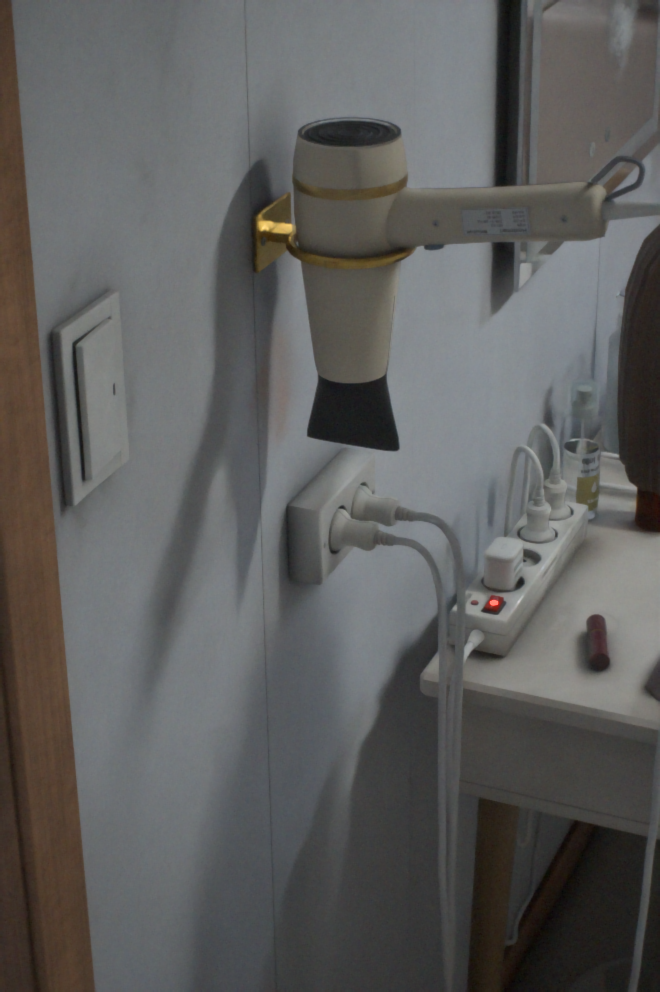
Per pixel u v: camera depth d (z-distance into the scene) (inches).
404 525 74.65
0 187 44.28
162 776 58.63
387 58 65.14
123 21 48.89
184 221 53.79
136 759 56.80
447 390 76.56
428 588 78.59
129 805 56.89
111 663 54.32
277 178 58.84
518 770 74.55
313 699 69.00
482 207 55.24
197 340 55.79
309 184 56.03
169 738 58.62
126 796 56.61
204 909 63.28
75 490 50.17
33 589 48.78
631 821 73.48
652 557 80.25
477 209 55.18
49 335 48.25
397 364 70.97
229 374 58.12
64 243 48.14
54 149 46.96
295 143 59.59
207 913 63.56
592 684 71.95
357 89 63.27
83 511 51.37
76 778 53.57
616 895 107.41
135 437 53.34
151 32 50.28
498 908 79.06
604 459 88.20
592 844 111.44
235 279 57.38
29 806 50.50
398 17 65.41
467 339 77.73
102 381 50.16
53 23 45.93
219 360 57.33
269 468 62.01
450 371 76.50
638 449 61.96
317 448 65.38
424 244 56.68
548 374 89.12
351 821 74.90
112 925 57.21
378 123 57.43
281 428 62.34
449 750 72.58
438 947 88.75
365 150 55.32
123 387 51.58
